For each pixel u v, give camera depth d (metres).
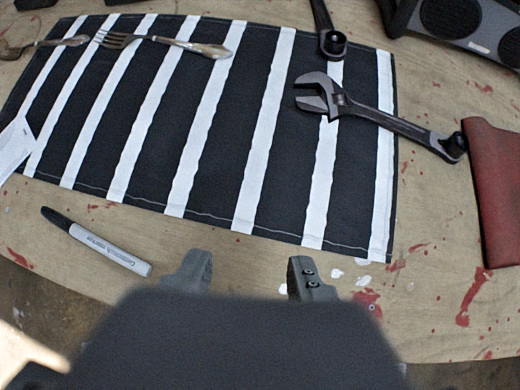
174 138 0.307
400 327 0.249
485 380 0.942
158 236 0.276
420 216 0.284
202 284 0.120
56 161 0.299
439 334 0.244
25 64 0.354
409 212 0.286
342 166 0.299
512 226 0.267
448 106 0.332
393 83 0.338
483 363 0.975
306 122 0.315
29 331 1.016
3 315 1.027
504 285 0.257
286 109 0.320
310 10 0.379
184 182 0.293
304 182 0.293
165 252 0.271
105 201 0.286
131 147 0.304
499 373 0.944
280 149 0.304
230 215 0.282
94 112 0.319
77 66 0.344
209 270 0.140
